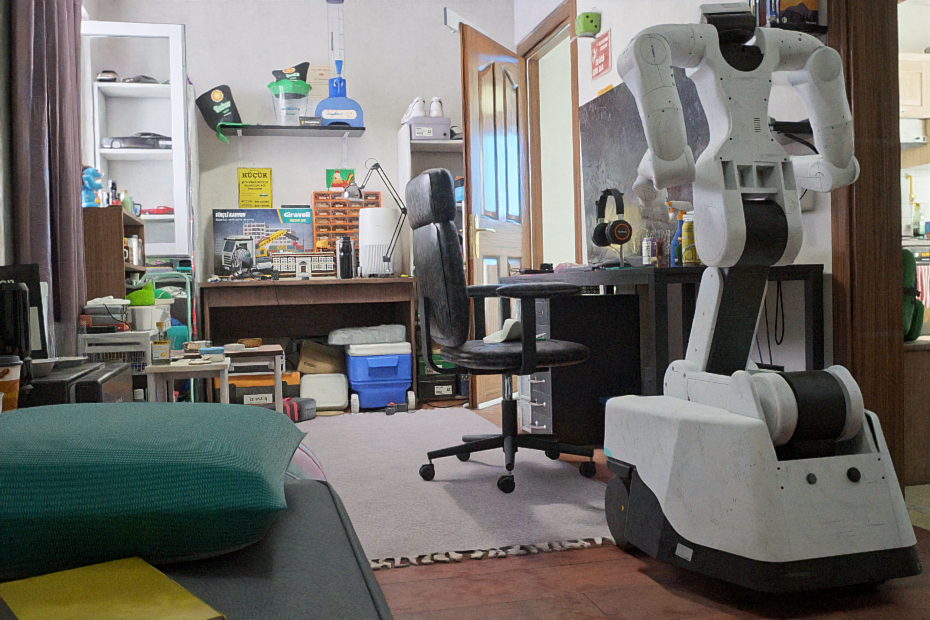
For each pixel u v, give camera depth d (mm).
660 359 2489
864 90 2495
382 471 3152
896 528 1753
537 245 5500
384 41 5343
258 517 727
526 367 2780
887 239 2523
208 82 5100
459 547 2202
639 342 3643
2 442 755
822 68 2077
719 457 1805
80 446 752
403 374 4730
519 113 5332
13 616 600
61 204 3389
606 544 2216
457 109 5461
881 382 2528
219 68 5113
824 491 1740
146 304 3884
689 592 1855
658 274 2482
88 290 3776
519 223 5323
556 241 5614
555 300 3550
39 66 3094
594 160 4122
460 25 4677
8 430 812
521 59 5373
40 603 616
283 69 5201
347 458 3413
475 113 4751
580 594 1862
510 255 5177
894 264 2531
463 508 2592
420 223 2955
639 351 3644
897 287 2535
